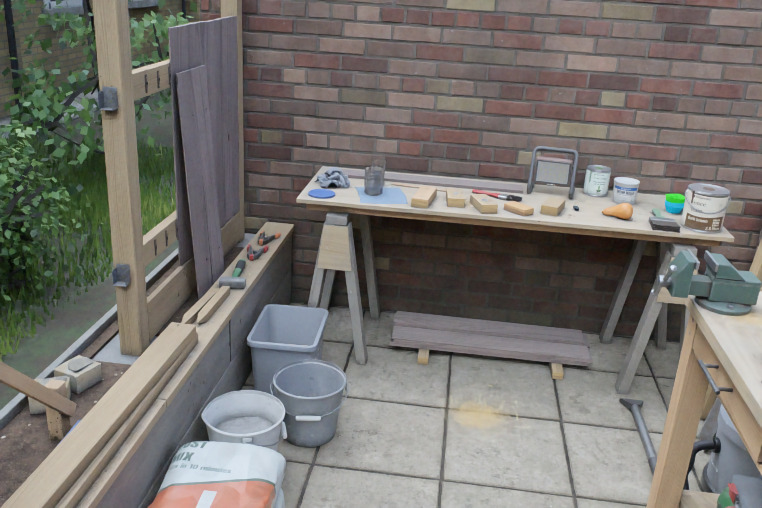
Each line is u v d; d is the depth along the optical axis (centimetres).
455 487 257.6
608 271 363.2
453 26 332.6
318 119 354.8
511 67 335.7
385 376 324.5
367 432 285.4
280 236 356.5
